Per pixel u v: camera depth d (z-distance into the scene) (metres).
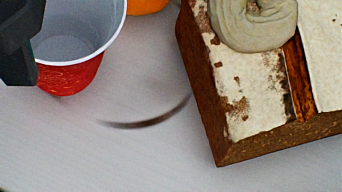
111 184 0.535
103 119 0.549
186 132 0.552
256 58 0.481
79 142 0.541
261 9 0.479
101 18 0.512
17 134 0.538
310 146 0.559
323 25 0.494
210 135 0.534
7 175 0.528
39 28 0.397
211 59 0.487
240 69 0.482
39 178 0.530
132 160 0.542
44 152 0.536
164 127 0.552
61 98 0.550
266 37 0.470
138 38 0.571
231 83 0.479
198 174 0.544
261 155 0.551
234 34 0.473
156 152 0.545
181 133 0.552
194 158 0.547
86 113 0.549
